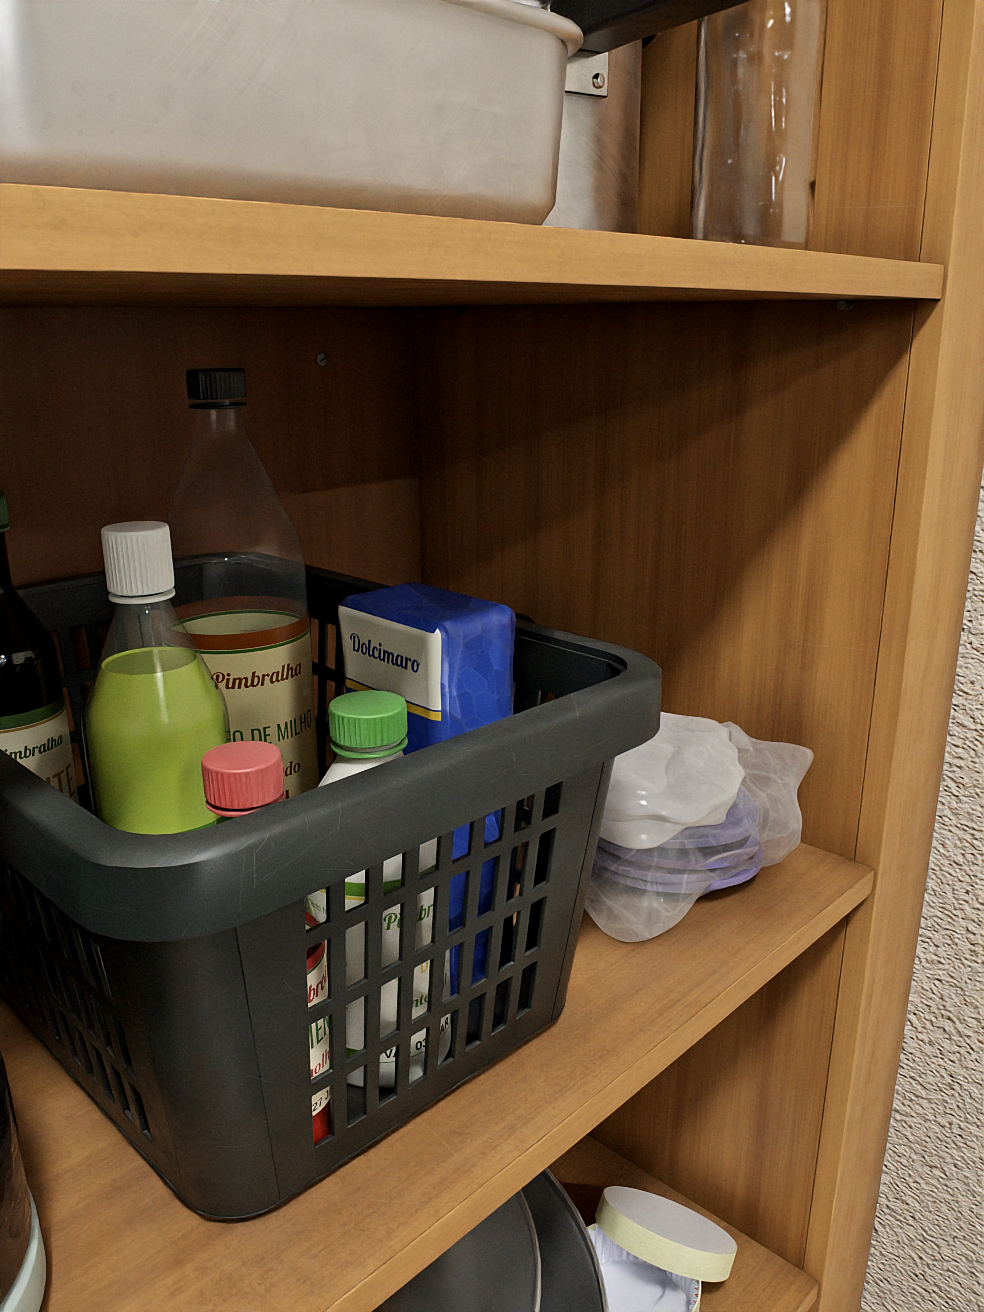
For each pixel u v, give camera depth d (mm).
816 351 661
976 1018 793
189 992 371
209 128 283
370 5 310
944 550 676
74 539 729
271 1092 410
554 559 857
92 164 265
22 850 370
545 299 629
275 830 349
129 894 331
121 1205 442
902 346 623
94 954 409
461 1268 742
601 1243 837
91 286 338
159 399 752
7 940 519
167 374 752
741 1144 859
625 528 799
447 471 921
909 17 576
